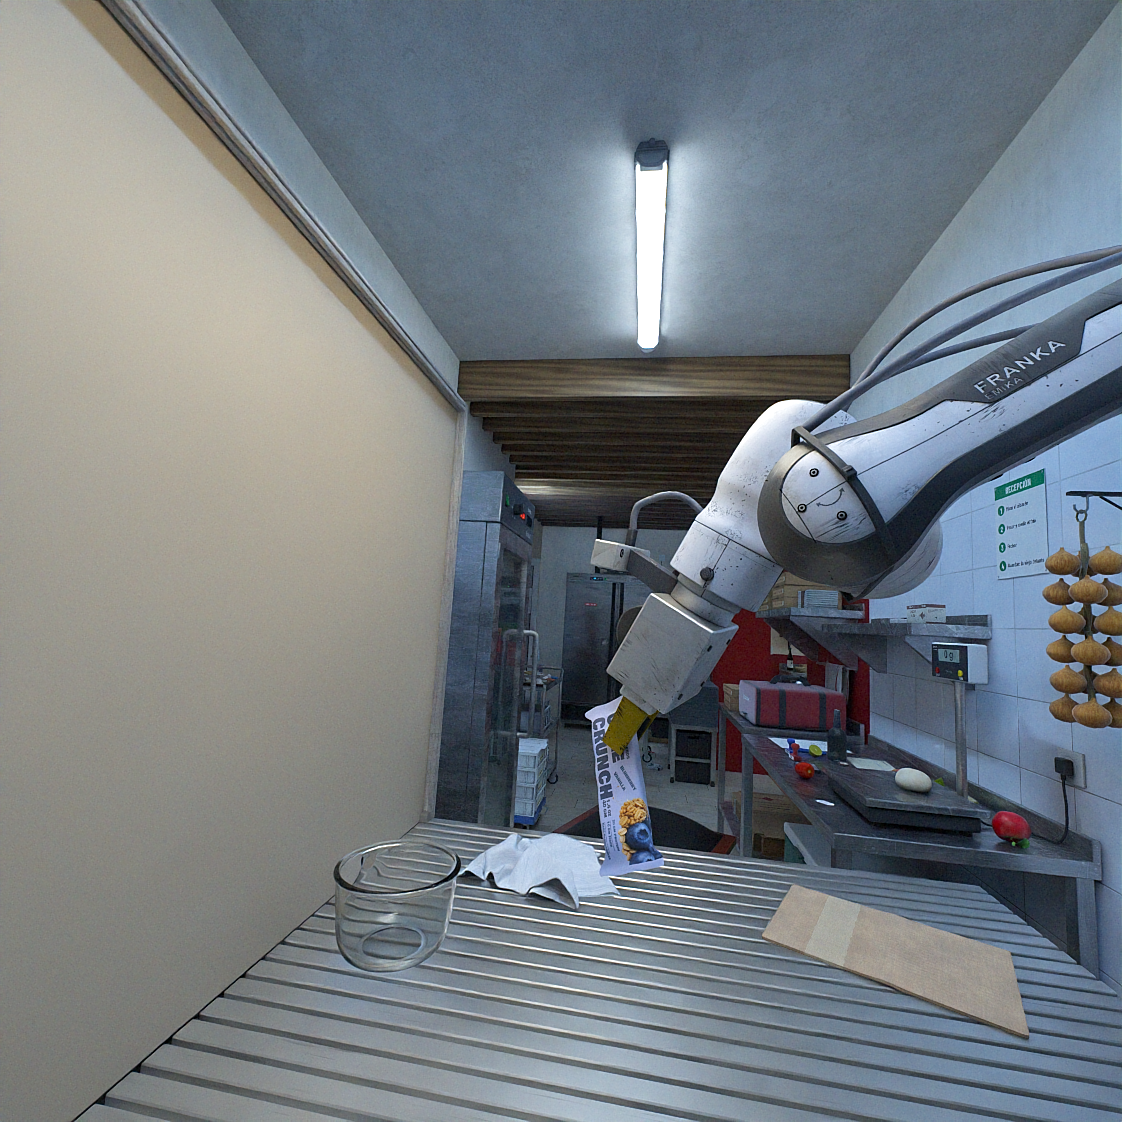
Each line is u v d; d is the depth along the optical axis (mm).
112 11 441
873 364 503
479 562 1715
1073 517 1413
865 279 2428
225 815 602
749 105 1660
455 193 2076
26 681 402
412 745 1089
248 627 625
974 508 1843
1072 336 284
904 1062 566
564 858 988
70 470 426
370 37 1530
